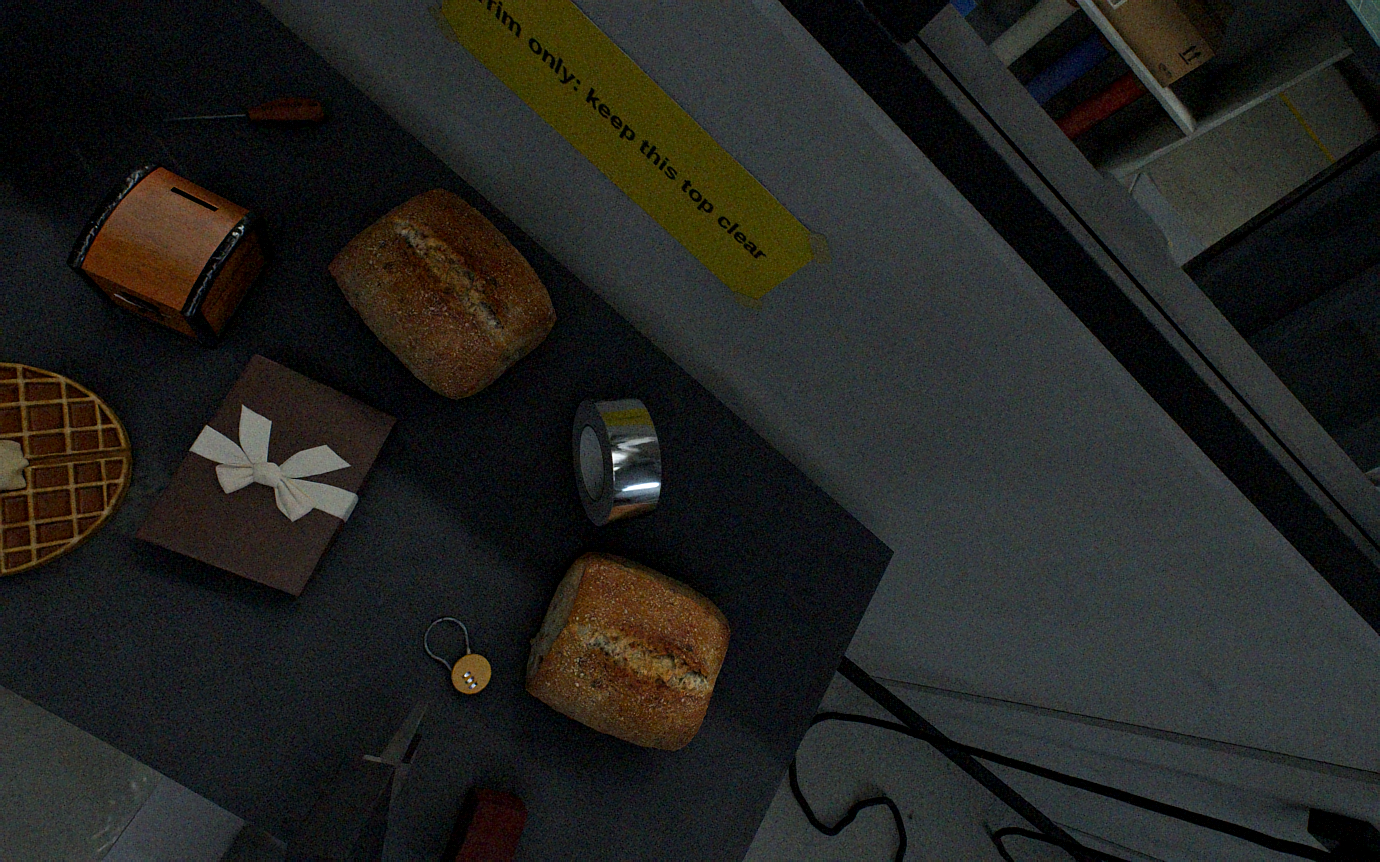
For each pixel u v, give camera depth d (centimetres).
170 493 58.7
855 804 167.8
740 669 80.6
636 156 67.0
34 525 55.3
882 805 171.8
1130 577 78.1
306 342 67.8
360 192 72.8
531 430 75.7
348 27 76.1
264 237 63.1
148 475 60.4
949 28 50.3
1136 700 101.0
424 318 64.3
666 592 70.0
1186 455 60.0
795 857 159.4
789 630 84.3
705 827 75.2
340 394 65.9
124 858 110.3
